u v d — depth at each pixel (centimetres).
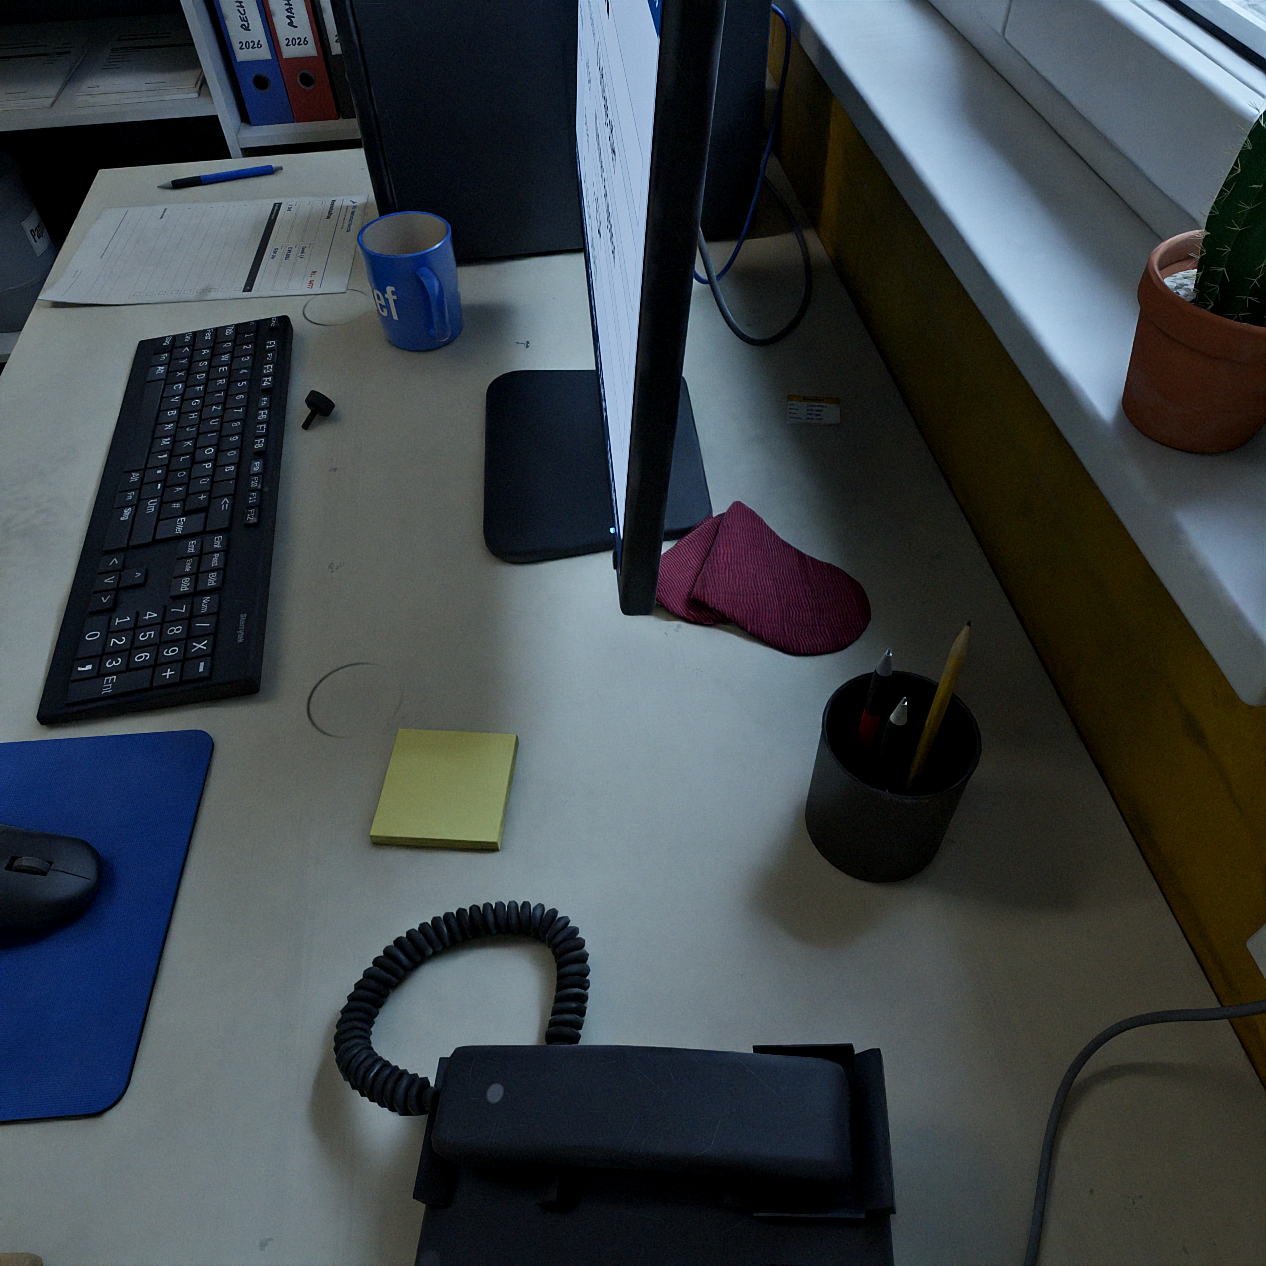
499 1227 42.6
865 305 92.8
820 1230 39.2
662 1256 40.2
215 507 74.7
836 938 54.0
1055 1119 47.3
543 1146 40.4
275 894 56.3
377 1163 47.2
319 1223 45.6
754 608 68.3
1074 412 51.5
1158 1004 51.3
